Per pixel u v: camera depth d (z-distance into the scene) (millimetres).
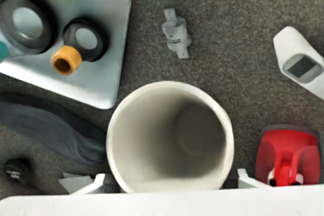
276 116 590
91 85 661
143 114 317
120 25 579
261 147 596
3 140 825
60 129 736
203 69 583
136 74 624
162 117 356
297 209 221
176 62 590
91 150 697
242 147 643
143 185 295
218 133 381
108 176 293
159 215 224
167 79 612
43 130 750
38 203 241
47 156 809
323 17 487
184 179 324
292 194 236
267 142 583
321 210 218
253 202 231
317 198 230
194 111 385
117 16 572
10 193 870
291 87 555
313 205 224
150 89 276
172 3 539
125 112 287
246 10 513
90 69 642
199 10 533
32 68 677
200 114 384
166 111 355
